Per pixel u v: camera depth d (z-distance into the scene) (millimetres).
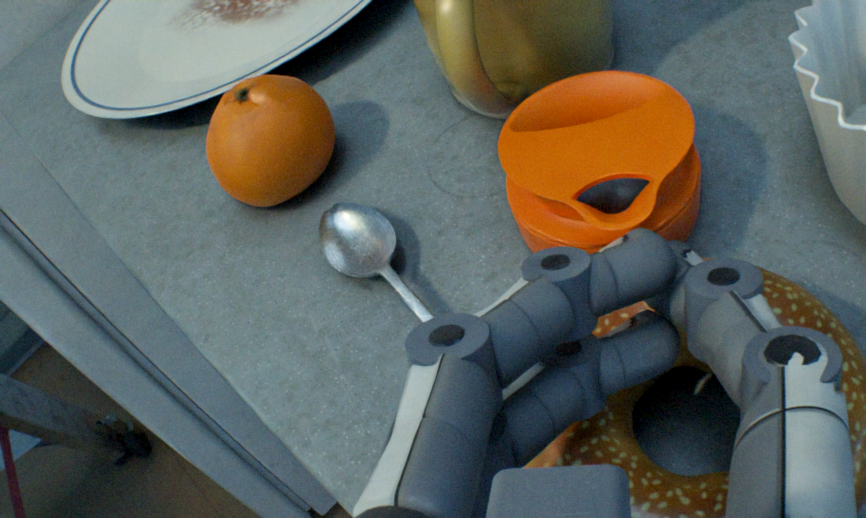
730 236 256
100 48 478
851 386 178
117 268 752
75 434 1229
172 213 363
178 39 467
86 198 397
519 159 256
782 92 290
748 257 249
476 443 129
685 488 178
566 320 160
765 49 308
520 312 155
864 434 171
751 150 277
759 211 259
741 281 162
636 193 281
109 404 1550
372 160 340
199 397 906
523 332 153
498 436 155
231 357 293
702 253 256
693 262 179
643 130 246
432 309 277
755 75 300
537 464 195
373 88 374
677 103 250
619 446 191
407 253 298
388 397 260
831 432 116
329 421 261
